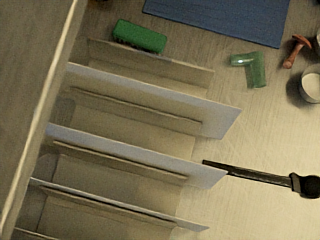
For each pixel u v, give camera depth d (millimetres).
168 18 910
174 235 829
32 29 292
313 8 931
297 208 848
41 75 286
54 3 296
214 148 865
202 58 900
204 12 916
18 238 817
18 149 276
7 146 276
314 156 869
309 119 883
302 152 870
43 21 293
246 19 916
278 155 867
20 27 292
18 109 281
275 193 852
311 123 882
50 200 827
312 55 910
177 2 918
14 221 286
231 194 848
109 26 906
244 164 861
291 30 920
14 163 274
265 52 908
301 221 843
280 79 898
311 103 890
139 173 828
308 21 925
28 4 295
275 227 839
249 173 854
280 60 906
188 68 816
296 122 881
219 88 889
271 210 845
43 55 289
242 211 843
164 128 862
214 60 900
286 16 923
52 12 295
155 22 912
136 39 871
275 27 915
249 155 864
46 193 811
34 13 294
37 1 296
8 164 274
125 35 872
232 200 846
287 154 868
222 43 908
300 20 925
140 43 871
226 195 847
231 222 838
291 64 889
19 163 275
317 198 853
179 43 905
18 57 288
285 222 842
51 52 289
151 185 840
